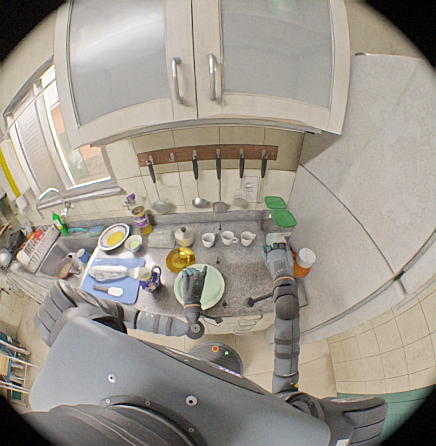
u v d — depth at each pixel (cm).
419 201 11.5
